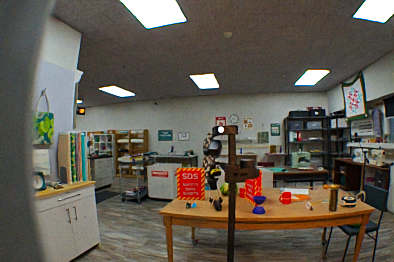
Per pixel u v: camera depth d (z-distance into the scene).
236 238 2.364
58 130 1.969
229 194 1.070
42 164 1.703
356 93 3.676
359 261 1.341
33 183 0.142
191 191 1.799
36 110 1.626
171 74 4.308
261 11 1.979
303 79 4.441
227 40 2.752
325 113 5.170
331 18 1.873
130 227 2.694
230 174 1.054
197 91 5.935
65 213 1.599
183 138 6.609
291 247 1.967
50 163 1.833
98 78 4.237
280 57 3.271
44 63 1.717
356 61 2.980
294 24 2.167
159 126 6.847
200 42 2.824
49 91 1.824
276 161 5.873
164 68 3.916
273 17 2.072
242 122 6.173
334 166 4.487
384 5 1.285
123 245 2.139
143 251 2.039
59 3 1.540
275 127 5.916
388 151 2.814
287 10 1.891
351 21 1.818
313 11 1.819
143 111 7.021
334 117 5.064
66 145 1.847
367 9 1.476
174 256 1.964
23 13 0.113
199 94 6.341
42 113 1.703
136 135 7.041
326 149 5.483
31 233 0.124
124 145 7.155
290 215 1.268
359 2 1.423
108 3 1.739
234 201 1.066
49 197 1.440
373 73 2.928
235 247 2.131
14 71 0.117
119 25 2.211
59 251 1.423
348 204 1.216
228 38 2.688
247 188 1.730
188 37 2.664
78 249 1.670
